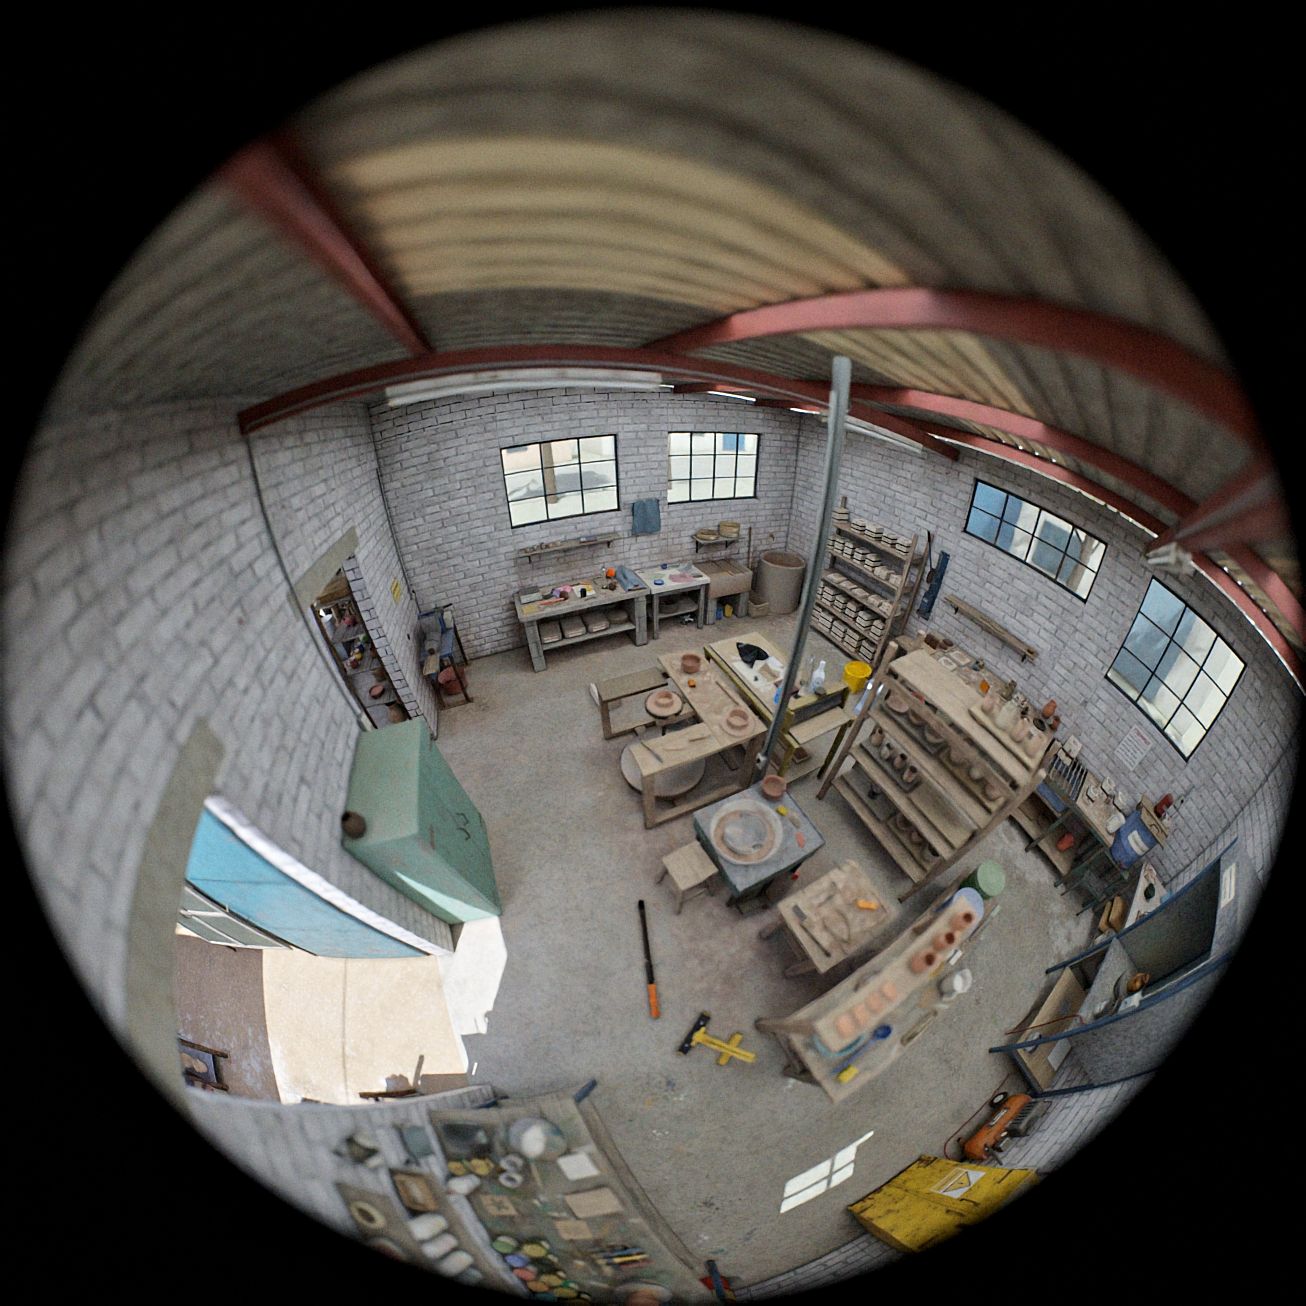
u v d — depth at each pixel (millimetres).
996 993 1166
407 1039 1244
